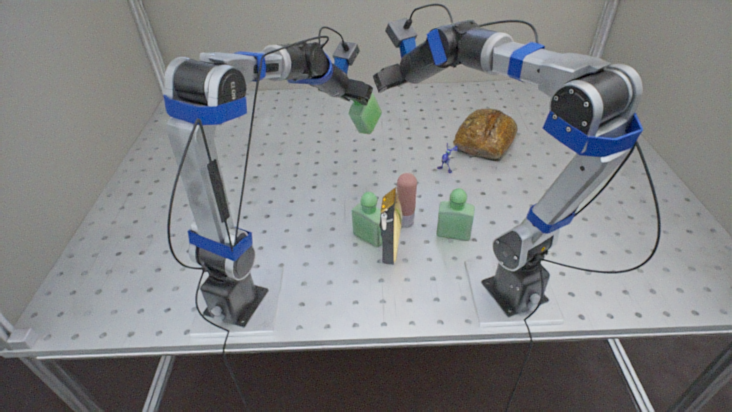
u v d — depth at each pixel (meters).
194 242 0.742
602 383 1.502
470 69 1.471
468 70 1.473
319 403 1.484
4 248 0.818
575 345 1.609
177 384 1.550
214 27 1.364
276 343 0.794
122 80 1.240
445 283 0.873
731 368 0.911
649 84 1.189
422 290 0.862
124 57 1.255
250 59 0.657
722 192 0.957
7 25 0.846
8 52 0.846
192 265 0.930
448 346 1.623
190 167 0.636
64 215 0.983
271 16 1.346
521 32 1.394
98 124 1.121
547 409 1.444
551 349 1.601
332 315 0.827
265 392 1.518
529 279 0.752
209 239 0.720
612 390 1.483
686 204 1.017
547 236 0.728
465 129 1.166
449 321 0.809
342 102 1.422
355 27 1.373
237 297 0.784
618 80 0.529
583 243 0.939
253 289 0.824
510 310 0.806
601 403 1.453
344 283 0.881
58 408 1.501
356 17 1.353
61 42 0.995
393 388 1.513
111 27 1.196
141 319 0.834
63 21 1.005
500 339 0.824
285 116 1.369
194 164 0.628
